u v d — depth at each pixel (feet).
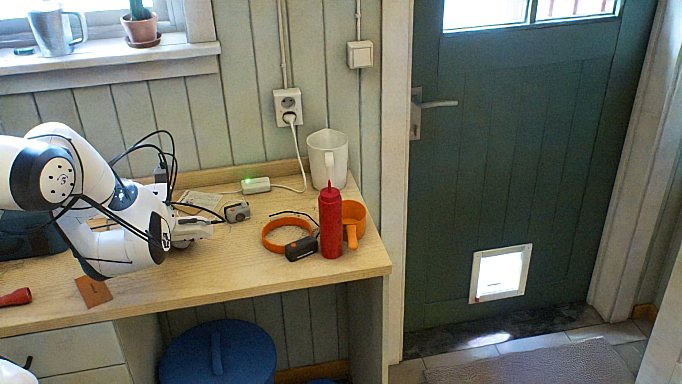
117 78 5.188
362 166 6.202
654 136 6.824
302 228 5.264
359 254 4.940
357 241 5.086
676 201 7.391
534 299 8.418
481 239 7.667
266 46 5.355
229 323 6.503
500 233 7.682
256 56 5.383
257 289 4.672
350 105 5.819
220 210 5.533
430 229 7.411
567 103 6.880
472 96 6.577
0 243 4.892
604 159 7.388
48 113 5.259
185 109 5.498
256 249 5.034
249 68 5.425
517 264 8.086
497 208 7.460
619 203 7.628
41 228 3.347
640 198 7.240
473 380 7.508
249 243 5.105
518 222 7.650
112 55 4.988
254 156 5.887
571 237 7.978
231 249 5.044
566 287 8.426
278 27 5.290
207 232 4.777
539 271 8.181
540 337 8.108
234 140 5.756
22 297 4.496
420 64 6.234
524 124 6.905
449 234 7.515
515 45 6.348
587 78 6.763
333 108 5.798
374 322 5.596
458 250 7.682
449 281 7.928
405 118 5.973
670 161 6.984
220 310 6.785
